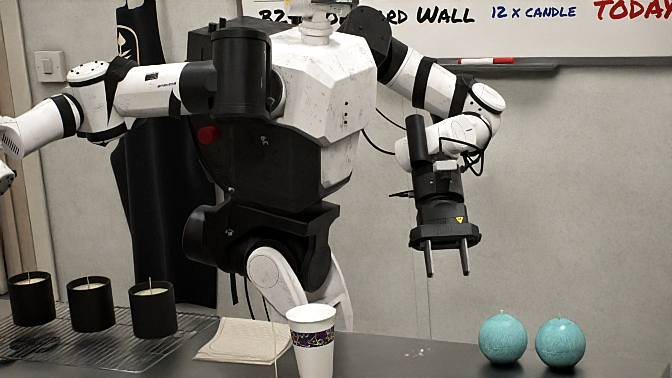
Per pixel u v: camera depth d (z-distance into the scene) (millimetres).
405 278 3401
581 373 2070
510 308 3294
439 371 2123
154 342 2302
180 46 3512
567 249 3187
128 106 2274
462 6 3121
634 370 2065
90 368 2223
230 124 2354
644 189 3065
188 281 3693
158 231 3520
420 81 2565
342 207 3427
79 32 3642
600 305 3188
